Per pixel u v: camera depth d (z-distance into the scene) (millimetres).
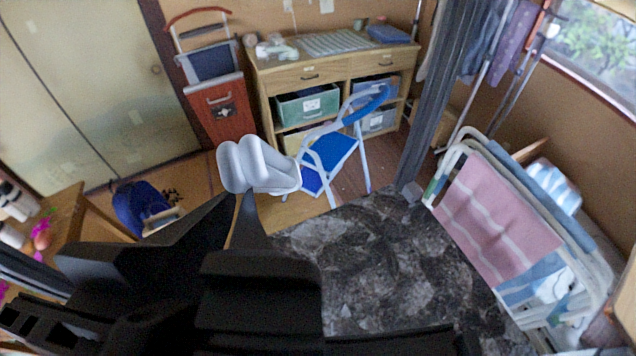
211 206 101
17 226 635
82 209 791
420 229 554
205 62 1215
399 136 2023
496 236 545
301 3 1366
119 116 1336
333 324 425
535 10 792
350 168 1779
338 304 449
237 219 91
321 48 1301
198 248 89
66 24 791
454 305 438
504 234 506
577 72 966
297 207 1562
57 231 640
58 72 922
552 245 389
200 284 90
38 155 1157
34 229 623
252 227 87
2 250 193
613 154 867
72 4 746
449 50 322
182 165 1809
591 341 585
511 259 507
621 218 886
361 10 1564
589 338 596
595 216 1043
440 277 478
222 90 1167
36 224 642
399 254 515
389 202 605
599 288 330
